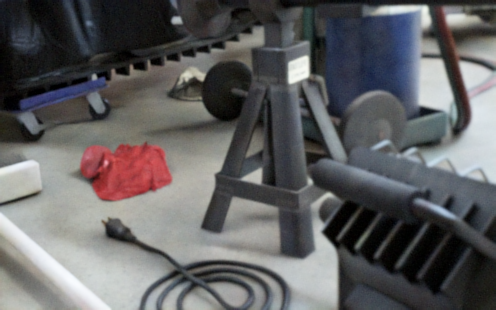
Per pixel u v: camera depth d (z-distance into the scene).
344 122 1.083
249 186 0.927
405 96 1.179
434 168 0.540
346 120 1.082
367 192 0.480
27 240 0.923
